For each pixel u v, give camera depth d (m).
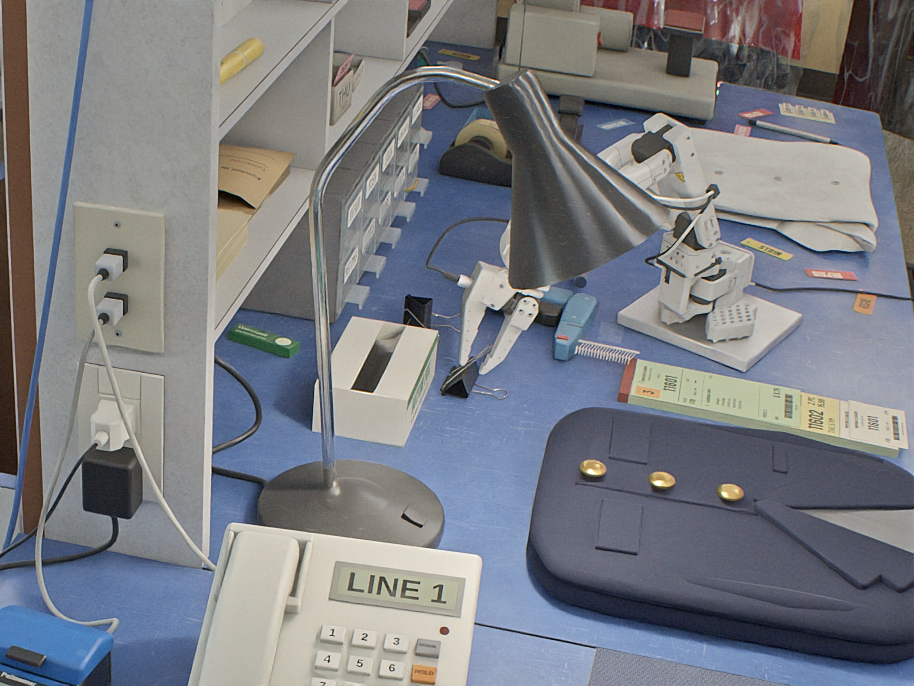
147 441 1.294
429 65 2.231
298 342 1.651
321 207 1.261
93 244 1.210
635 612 1.284
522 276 1.162
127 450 1.292
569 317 1.681
